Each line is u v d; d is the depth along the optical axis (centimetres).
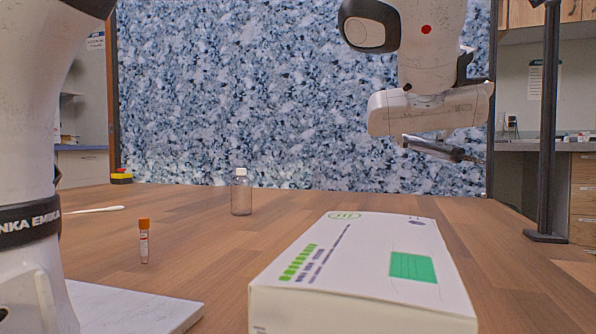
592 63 182.9
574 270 49.5
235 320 35.6
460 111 51.5
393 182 125.2
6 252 24.6
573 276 47.2
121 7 162.7
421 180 122.0
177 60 153.7
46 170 28.1
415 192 122.9
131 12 160.9
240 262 52.9
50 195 28.8
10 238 24.6
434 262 19.5
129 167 165.9
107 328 31.6
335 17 129.3
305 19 133.2
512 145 143.9
